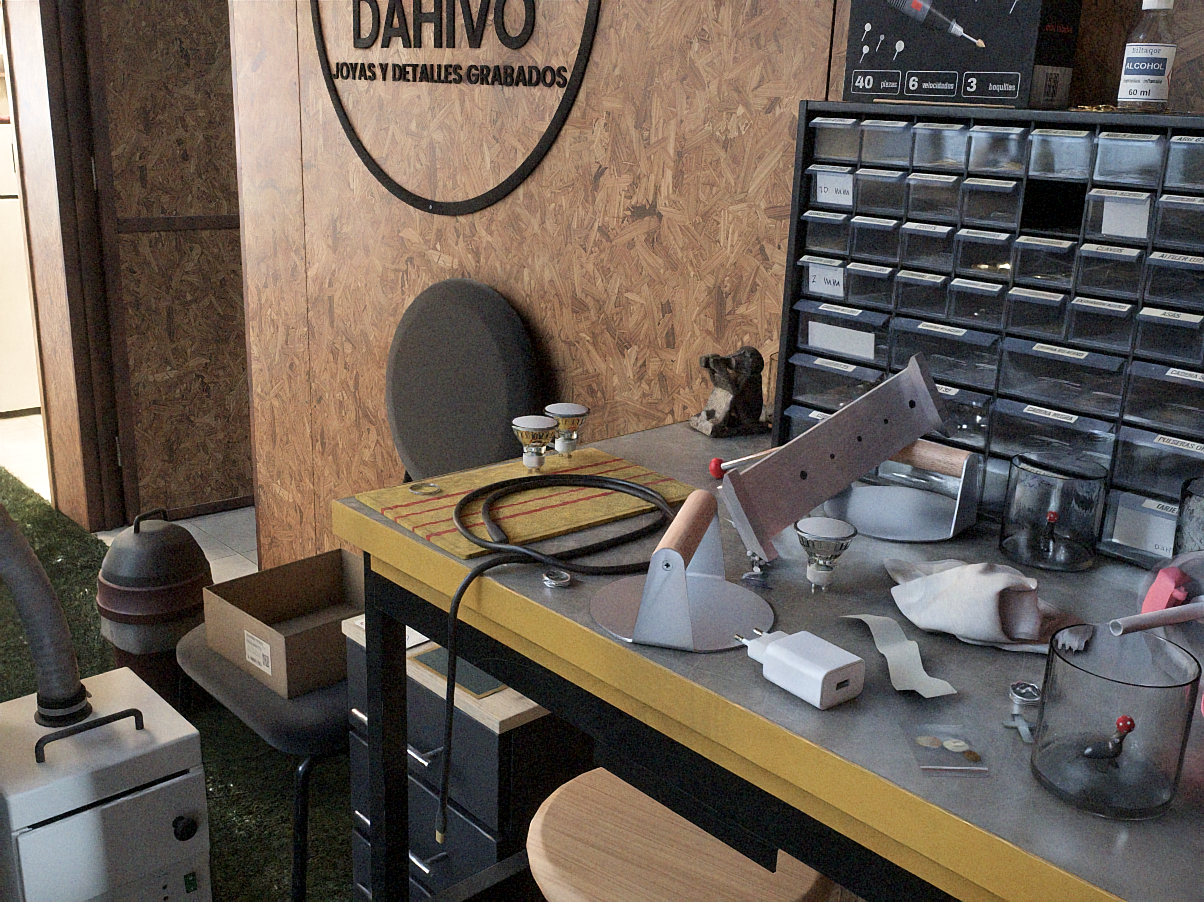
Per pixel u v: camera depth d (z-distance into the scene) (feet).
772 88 4.692
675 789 2.807
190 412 11.833
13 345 15.086
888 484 3.948
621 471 3.993
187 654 6.064
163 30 10.765
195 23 10.925
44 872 5.293
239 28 7.717
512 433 5.931
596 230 5.576
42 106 10.542
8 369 15.115
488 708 4.589
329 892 6.610
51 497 12.216
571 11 5.443
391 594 3.618
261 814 7.286
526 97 5.774
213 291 11.669
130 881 5.603
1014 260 3.530
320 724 5.436
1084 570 3.329
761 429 4.564
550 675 3.092
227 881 6.667
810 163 4.006
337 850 6.959
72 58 10.455
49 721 5.719
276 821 7.219
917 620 2.889
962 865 2.158
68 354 11.173
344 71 6.903
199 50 11.008
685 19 4.956
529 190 5.879
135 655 8.069
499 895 4.467
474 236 6.271
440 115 6.304
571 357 5.868
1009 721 2.480
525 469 3.975
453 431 6.255
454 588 3.235
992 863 2.110
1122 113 3.184
